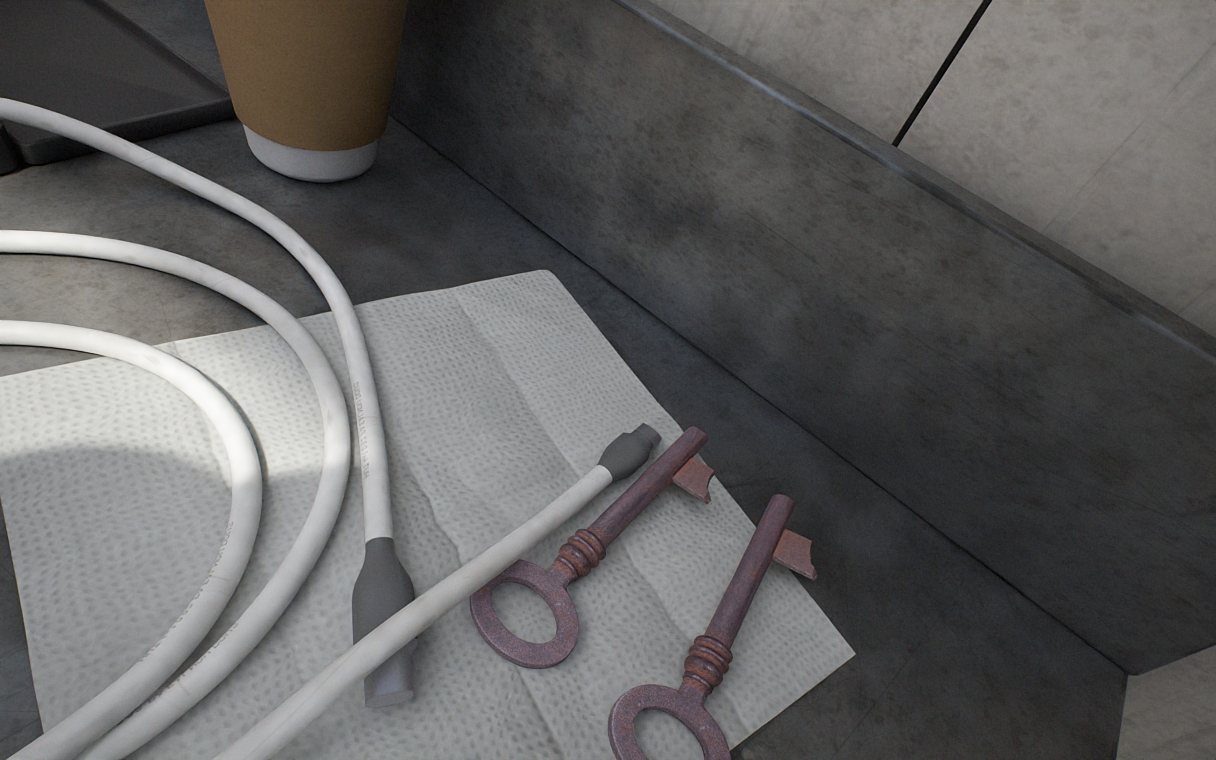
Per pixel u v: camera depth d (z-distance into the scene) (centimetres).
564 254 25.5
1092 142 15.7
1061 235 17.0
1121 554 18.1
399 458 17.6
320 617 14.4
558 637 15.2
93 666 12.7
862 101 18.4
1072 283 15.8
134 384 16.9
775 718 15.9
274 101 21.1
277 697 13.3
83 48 25.1
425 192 25.7
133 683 12.0
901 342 19.1
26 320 17.3
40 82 23.2
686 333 23.9
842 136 17.5
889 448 21.0
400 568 14.6
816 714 16.3
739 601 16.4
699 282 22.5
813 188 18.6
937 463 20.2
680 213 21.7
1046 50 15.5
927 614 19.2
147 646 13.2
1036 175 16.7
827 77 18.7
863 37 17.7
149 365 16.8
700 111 19.6
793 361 21.7
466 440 18.5
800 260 19.9
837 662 17.3
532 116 23.6
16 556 13.7
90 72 24.3
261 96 21.1
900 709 17.0
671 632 16.5
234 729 12.8
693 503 19.3
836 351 20.6
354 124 22.6
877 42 17.6
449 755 13.4
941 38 16.7
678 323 23.9
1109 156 15.6
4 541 13.8
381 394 18.8
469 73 24.5
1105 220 16.3
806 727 16.0
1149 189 15.5
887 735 16.4
